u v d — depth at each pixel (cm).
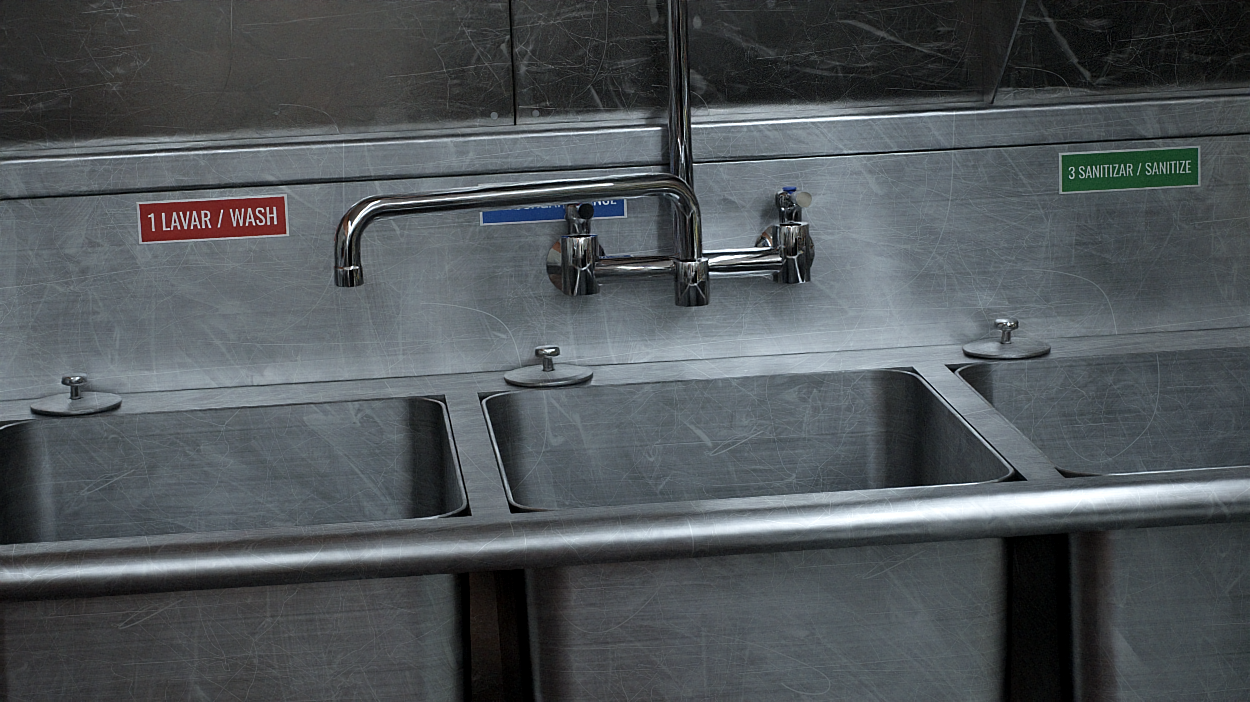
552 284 286.1
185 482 276.0
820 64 290.0
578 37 287.0
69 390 283.0
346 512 278.1
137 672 232.7
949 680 240.1
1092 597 240.7
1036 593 251.7
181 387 284.1
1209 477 233.2
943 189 288.4
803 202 273.9
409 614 234.1
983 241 289.8
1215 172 291.0
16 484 272.9
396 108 286.4
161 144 283.4
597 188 270.6
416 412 276.7
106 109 283.4
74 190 279.6
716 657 237.6
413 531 226.8
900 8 289.8
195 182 280.6
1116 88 293.5
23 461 273.4
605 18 286.9
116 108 283.5
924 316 290.6
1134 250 291.6
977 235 289.6
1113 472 285.3
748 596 236.8
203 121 284.6
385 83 285.8
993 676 241.2
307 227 282.5
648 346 288.2
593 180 270.8
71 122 283.3
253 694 234.1
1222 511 232.2
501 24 285.9
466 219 284.0
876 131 286.7
